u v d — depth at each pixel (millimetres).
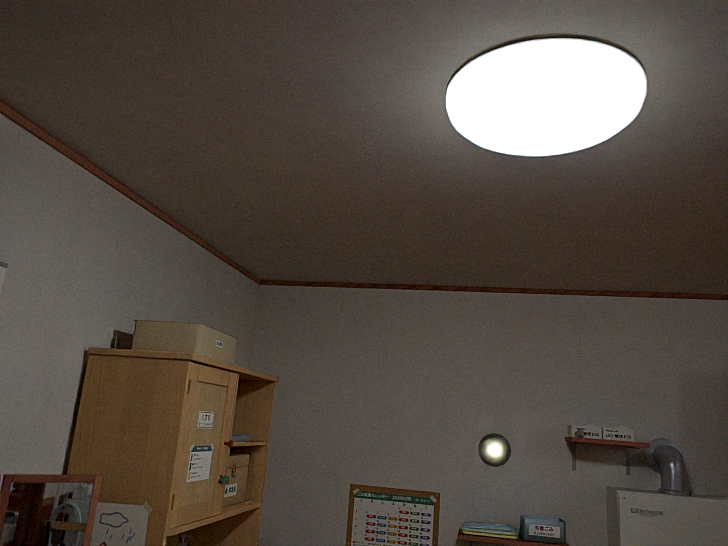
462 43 1104
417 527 2705
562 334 2804
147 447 1680
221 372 1937
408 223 2098
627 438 2515
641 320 2755
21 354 1554
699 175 1558
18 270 1536
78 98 1413
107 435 1711
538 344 2813
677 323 2723
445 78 1218
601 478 2624
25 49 1232
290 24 1088
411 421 2833
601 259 2335
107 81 1329
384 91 1282
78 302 1765
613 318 2780
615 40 1063
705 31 1022
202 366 1806
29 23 1145
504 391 2789
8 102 1459
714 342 2675
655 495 2345
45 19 1129
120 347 1974
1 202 1477
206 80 1294
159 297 2200
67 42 1196
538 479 2669
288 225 2222
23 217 1548
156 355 1737
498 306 2890
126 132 1570
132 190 1988
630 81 1098
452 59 1154
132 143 1632
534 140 1241
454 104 1217
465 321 2902
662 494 2356
